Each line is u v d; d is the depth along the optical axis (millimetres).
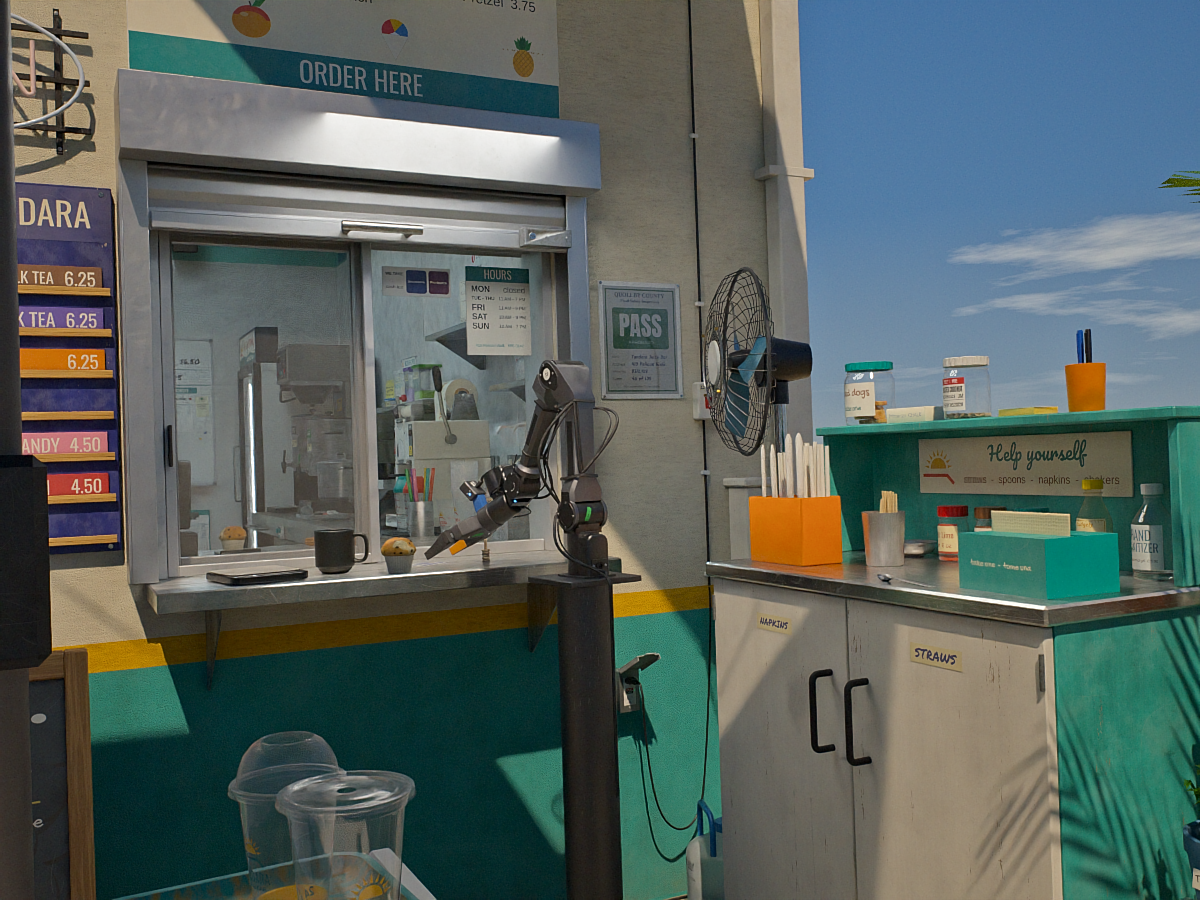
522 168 2557
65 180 2287
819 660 1945
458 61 2661
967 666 1630
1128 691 1571
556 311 2767
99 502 2284
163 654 2347
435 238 2541
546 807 2728
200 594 2119
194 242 2429
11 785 699
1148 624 1593
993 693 1587
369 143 2399
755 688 2125
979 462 2135
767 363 2358
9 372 707
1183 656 1625
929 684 1702
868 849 1841
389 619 2564
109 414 2284
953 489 2198
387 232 2438
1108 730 1551
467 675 2646
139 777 2320
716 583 2241
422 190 2555
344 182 2478
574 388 2184
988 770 1599
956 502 2198
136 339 2260
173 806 2348
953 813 1664
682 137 2951
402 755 2571
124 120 2181
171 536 2383
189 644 2370
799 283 3023
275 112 2312
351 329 2643
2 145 708
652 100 2913
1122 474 1851
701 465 2951
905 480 2327
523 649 2711
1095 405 1820
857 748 1859
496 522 2403
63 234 2266
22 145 2254
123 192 2256
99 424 2288
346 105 2378
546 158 2585
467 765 2640
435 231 2542
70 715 2002
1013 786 1558
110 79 2330
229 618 2409
